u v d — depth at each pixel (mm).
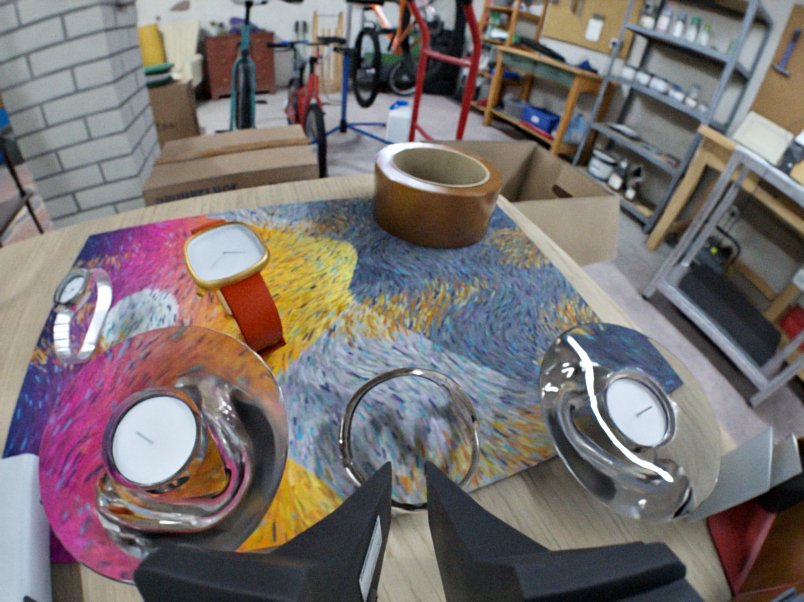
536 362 193
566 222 674
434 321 206
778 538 99
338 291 213
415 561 115
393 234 260
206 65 3267
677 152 2080
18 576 56
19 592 52
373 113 3207
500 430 159
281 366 169
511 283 241
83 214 814
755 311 1258
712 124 1546
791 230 1435
